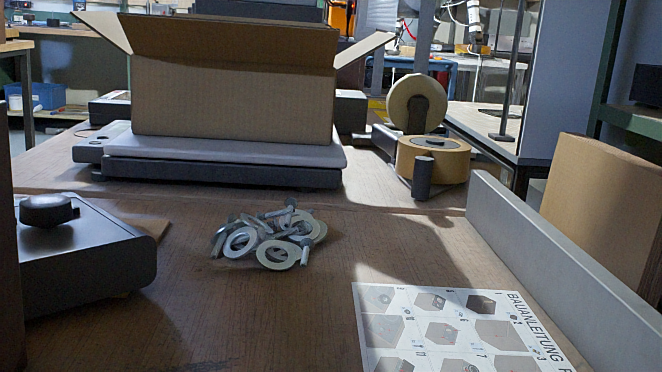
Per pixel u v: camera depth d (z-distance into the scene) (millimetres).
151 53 733
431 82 1041
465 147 843
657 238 968
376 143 1000
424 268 548
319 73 759
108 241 428
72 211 450
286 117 773
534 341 432
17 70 4816
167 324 417
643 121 1144
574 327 430
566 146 1302
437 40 4891
